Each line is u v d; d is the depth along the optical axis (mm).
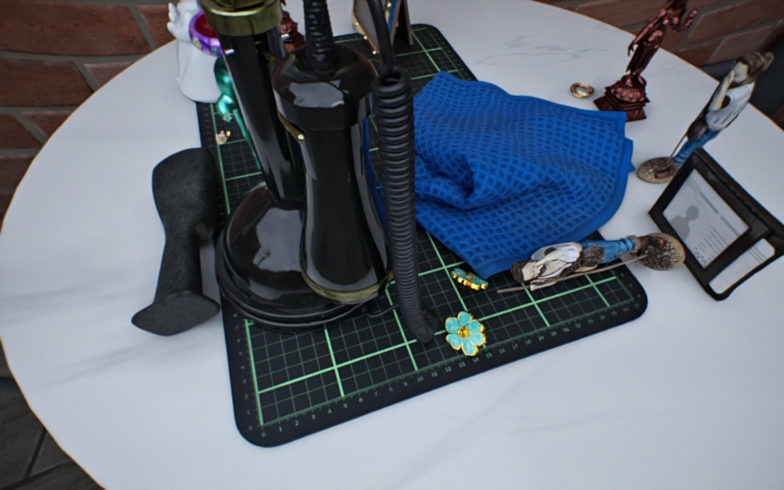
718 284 322
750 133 447
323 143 154
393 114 126
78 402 272
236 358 287
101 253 338
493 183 330
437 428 267
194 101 456
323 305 289
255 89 206
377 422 268
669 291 332
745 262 300
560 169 352
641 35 397
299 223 271
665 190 355
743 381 292
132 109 445
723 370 296
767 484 260
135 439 260
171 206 328
